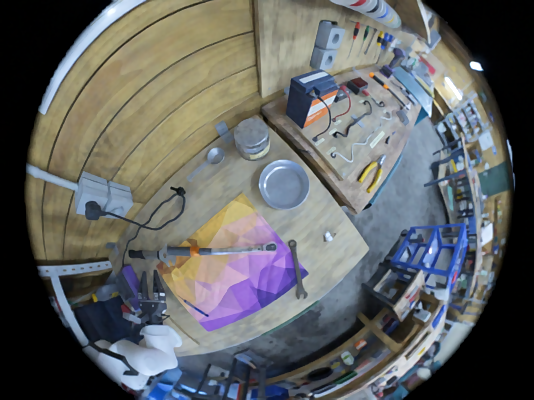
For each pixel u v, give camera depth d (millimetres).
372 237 1163
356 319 961
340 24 168
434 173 1328
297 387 461
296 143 379
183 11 55
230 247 330
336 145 350
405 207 1219
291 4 99
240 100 332
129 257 309
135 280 274
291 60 263
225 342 262
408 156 1365
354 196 337
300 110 304
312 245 332
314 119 349
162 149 278
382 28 172
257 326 281
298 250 330
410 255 937
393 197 1245
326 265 320
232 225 341
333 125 364
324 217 346
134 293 243
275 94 394
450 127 1067
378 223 1190
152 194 363
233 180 365
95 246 216
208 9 73
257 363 804
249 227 340
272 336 953
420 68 637
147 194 342
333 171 350
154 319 167
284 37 184
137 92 130
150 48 80
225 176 367
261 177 334
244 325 282
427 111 450
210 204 352
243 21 126
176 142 298
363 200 334
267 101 404
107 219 236
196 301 293
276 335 956
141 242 324
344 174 332
